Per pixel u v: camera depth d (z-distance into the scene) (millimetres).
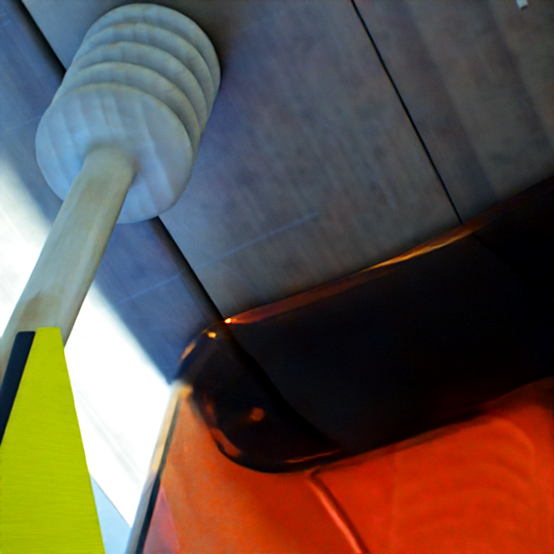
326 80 188
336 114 191
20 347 120
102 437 236
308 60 186
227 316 216
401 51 183
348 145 194
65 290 144
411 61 184
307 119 192
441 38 181
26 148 201
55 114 166
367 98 188
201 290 215
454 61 183
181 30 182
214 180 200
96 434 235
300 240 205
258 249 207
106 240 155
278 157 196
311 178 198
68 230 151
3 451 102
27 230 210
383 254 204
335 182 198
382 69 185
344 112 190
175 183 170
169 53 178
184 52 178
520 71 183
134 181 170
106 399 230
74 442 103
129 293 215
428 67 184
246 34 185
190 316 217
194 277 214
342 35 183
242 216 203
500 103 186
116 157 165
